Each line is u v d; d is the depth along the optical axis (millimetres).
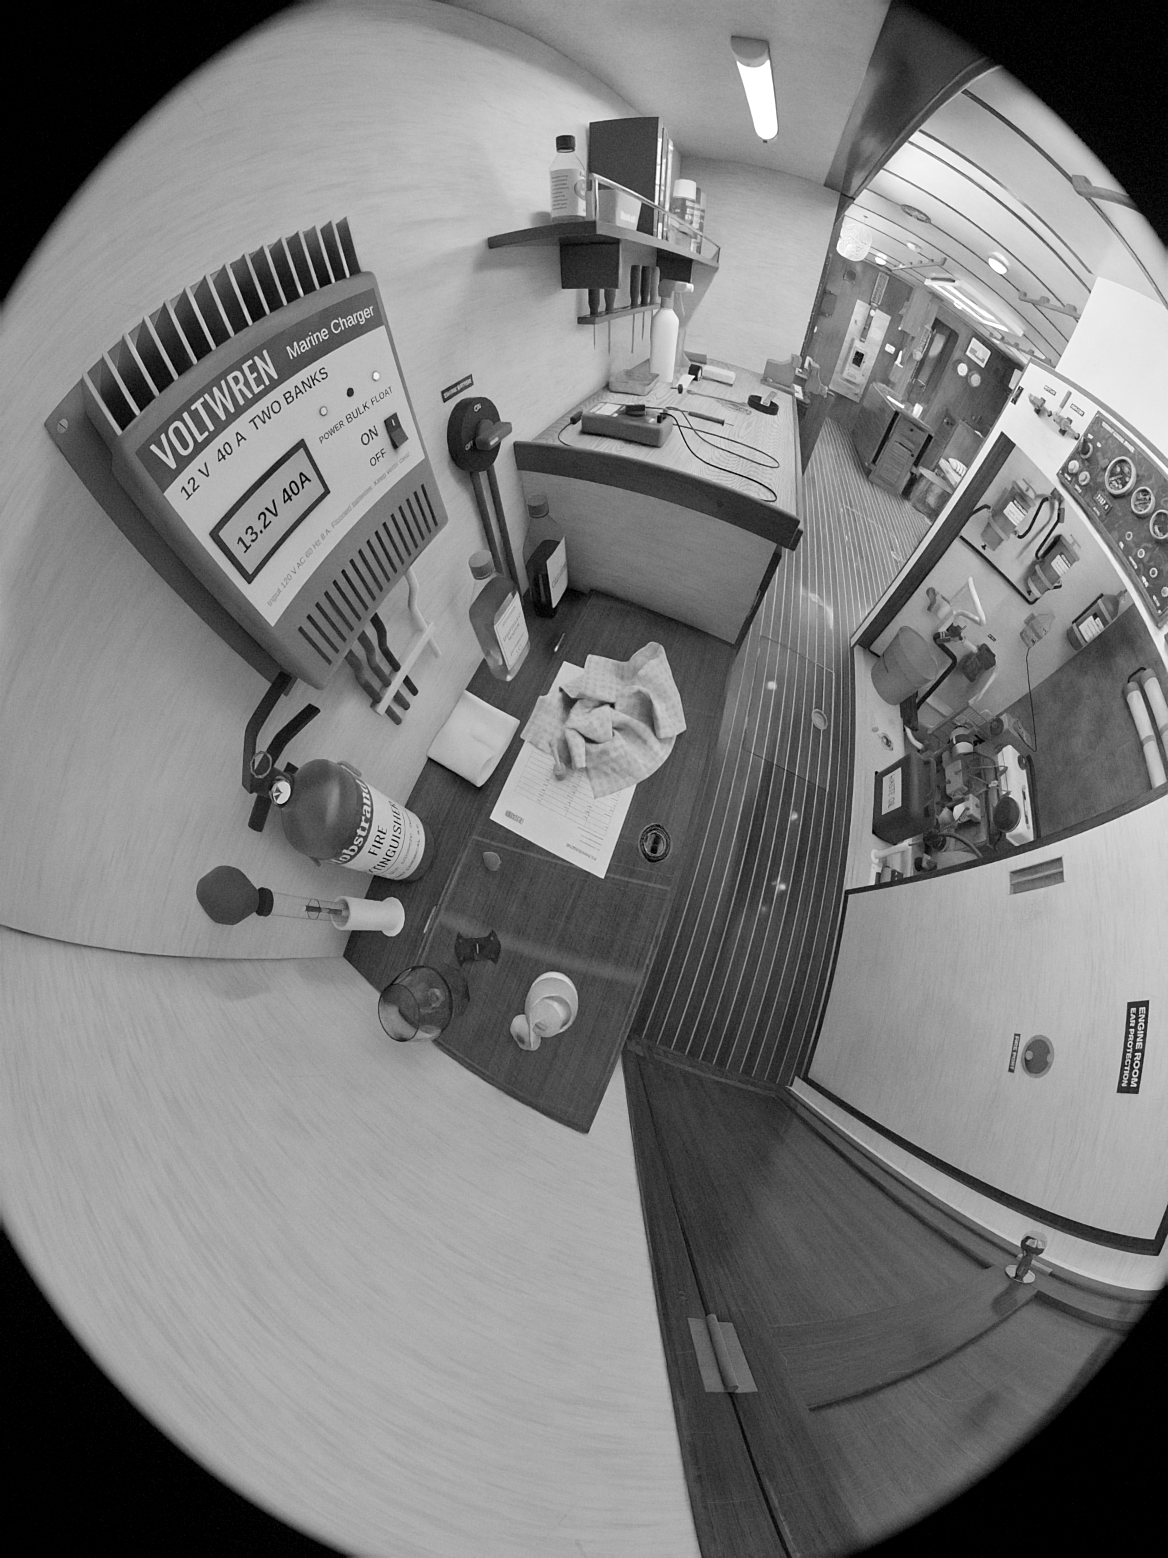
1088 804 521
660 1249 187
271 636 180
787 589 1608
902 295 1284
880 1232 187
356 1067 266
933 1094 384
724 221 423
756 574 513
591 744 549
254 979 253
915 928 662
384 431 197
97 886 84
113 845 103
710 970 1006
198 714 179
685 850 508
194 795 187
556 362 456
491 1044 408
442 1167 211
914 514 2194
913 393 2376
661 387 645
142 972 115
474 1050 404
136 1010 87
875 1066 589
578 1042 413
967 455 1937
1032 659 835
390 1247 109
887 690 1318
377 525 238
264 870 286
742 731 1304
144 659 116
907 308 1248
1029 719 926
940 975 518
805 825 1168
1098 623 422
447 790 560
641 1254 185
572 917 475
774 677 1398
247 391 85
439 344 254
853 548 1817
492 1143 279
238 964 248
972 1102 285
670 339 561
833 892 1076
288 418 121
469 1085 365
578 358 504
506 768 555
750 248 470
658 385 652
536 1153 295
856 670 1430
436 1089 320
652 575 620
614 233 202
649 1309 124
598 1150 343
